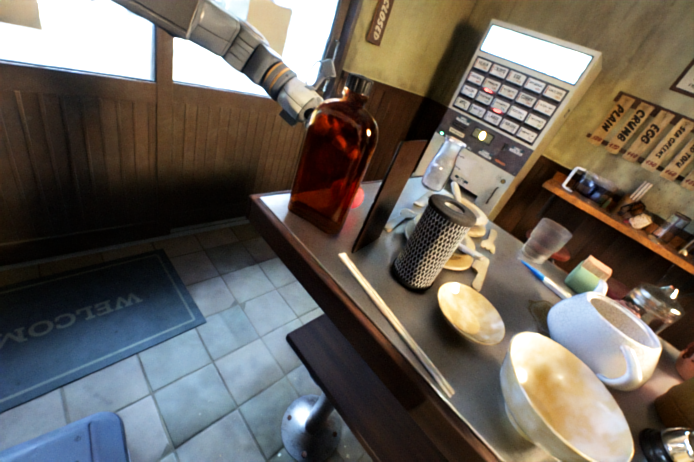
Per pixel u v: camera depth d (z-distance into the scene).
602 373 0.325
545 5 1.749
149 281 1.199
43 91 0.831
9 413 0.725
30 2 0.720
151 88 1.026
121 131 1.047
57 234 1.093
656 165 1.526
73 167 1.004
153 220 1.348
